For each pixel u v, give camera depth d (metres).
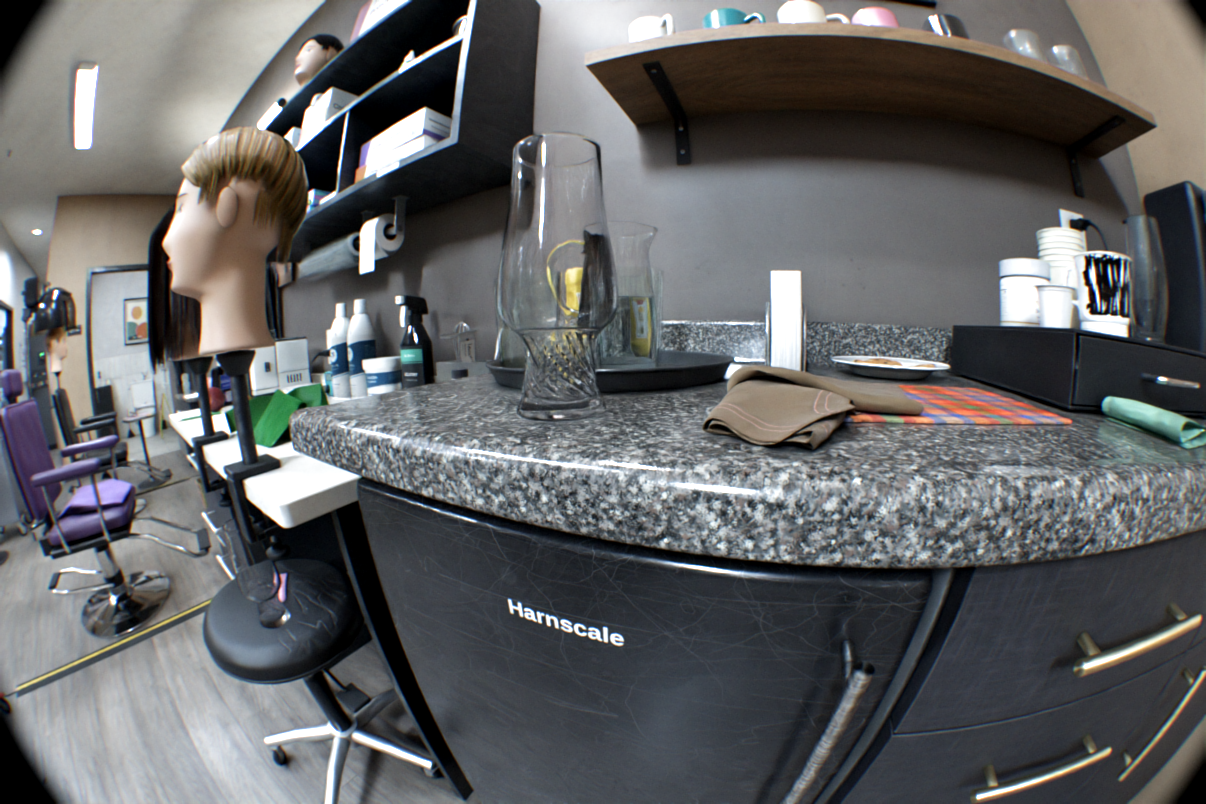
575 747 0.272
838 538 0.135
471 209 0.823
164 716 0.344
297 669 0.398
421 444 0.214
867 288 0.565
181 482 1.916
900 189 0.510
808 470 0.149
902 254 0.531
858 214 0.548
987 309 0.482
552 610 0.244
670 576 0.207
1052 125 0.294
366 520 0.315
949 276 0.503
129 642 0.477
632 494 0.165
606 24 0.633
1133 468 0.080
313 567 0.632
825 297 0.595
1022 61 0.214
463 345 0.773
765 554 0.148
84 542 0.450
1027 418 0.192
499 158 0.650
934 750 0.144
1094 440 0.131
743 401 0.225
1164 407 0.130
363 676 0.847
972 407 0.239
